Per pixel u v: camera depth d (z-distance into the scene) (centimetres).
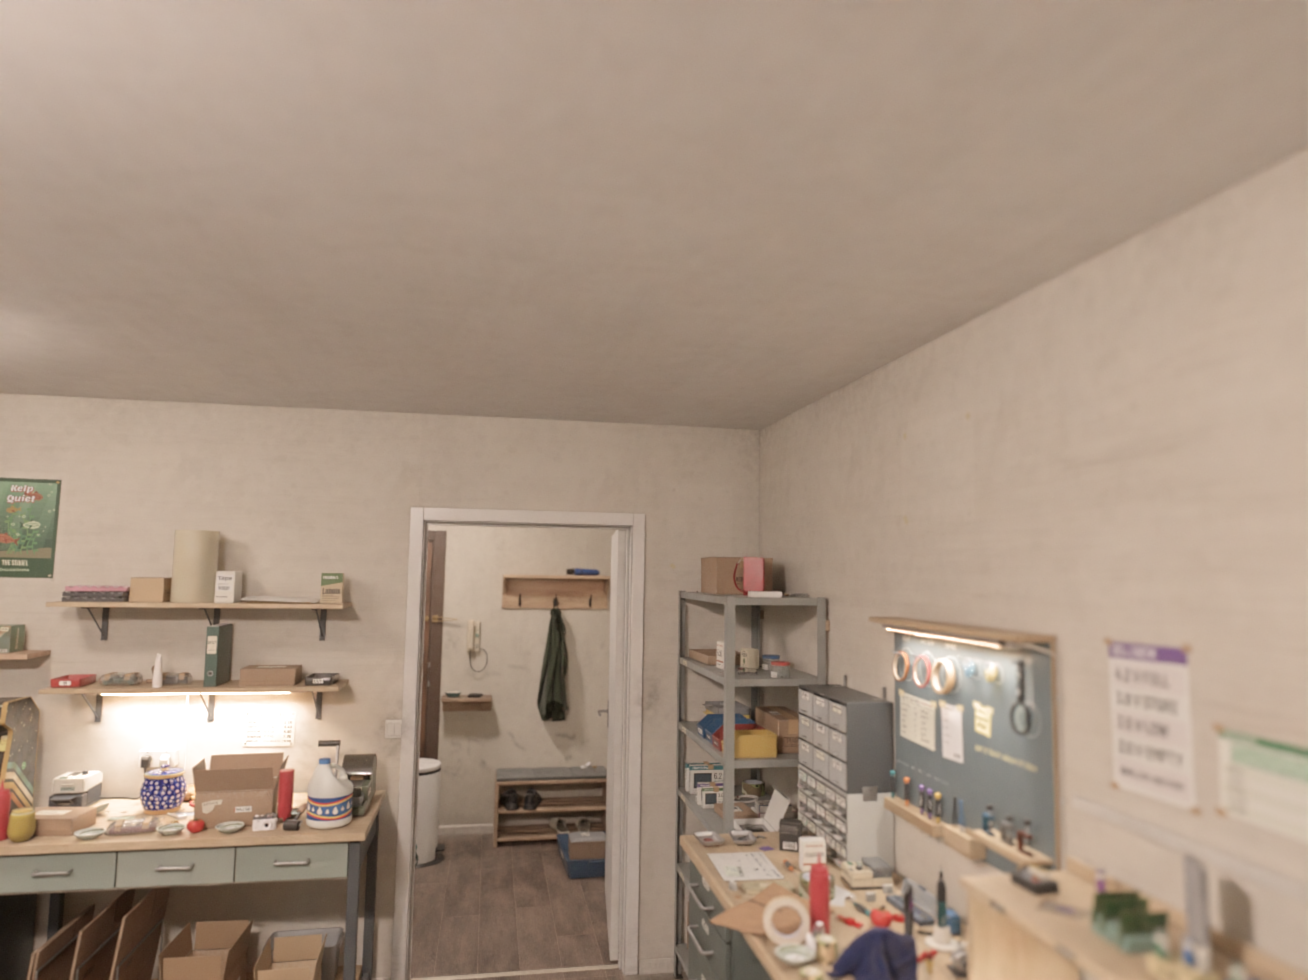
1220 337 155.9
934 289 212.8
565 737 612.0
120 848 300.5
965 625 232.0
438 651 599.4
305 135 141.6
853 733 272.7
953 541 243.7
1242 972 126.5
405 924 373.9
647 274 205.3
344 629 381.0
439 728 596.5
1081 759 188.6
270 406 383.3
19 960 336.2
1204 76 121.0
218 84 126.9
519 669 610.1
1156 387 170.6
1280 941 140.4
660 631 407.3
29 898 342.1
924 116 132.7
